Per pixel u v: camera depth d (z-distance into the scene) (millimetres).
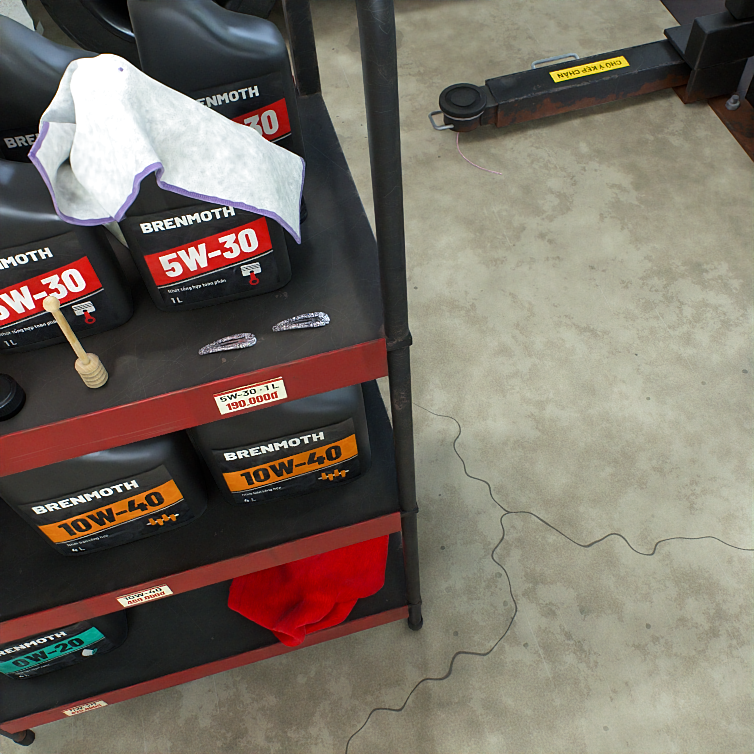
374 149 544
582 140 2097
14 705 1266
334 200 818
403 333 713
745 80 2186
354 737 1345
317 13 2461
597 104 2112
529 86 2052
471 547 1514
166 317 748
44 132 584
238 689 1397
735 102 2093
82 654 1264
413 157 2095
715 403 1654
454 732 1341
